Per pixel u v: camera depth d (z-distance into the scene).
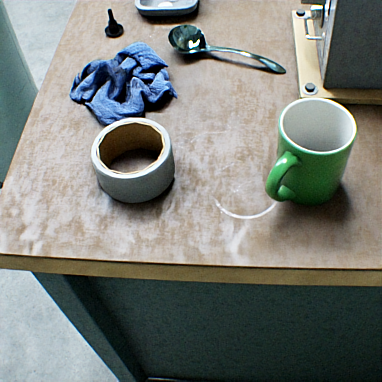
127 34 0.756
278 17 0.754
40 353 1.345
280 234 0.523
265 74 0.675
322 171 0.485
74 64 0.722
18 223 0.558
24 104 1.366
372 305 0.688
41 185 0.589
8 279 1.495
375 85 0.620
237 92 0.658
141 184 0.535
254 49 0.710
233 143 0.604
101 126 0.640
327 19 0.588
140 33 0.755
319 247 0.510
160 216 0.549
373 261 0.494
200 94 0.661
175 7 0.748
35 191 0.584
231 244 0.521
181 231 0.535
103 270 0.543
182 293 0.699
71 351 1.343
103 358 0.888
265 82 0.666
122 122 0.574
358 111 0.621
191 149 0.604
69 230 0.547
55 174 0.597
